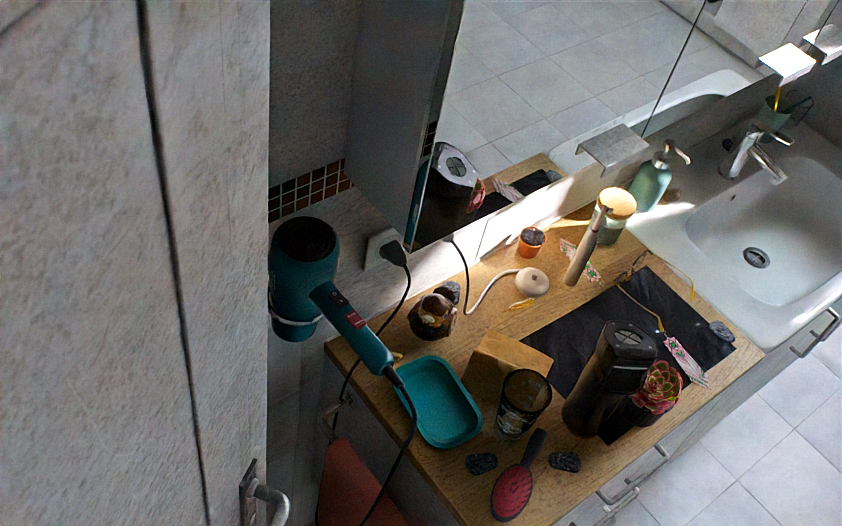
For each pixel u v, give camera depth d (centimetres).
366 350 99.7
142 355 58.7
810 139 205.8
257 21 57.2
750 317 164.8
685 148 194.6
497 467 135.1
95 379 52.7
